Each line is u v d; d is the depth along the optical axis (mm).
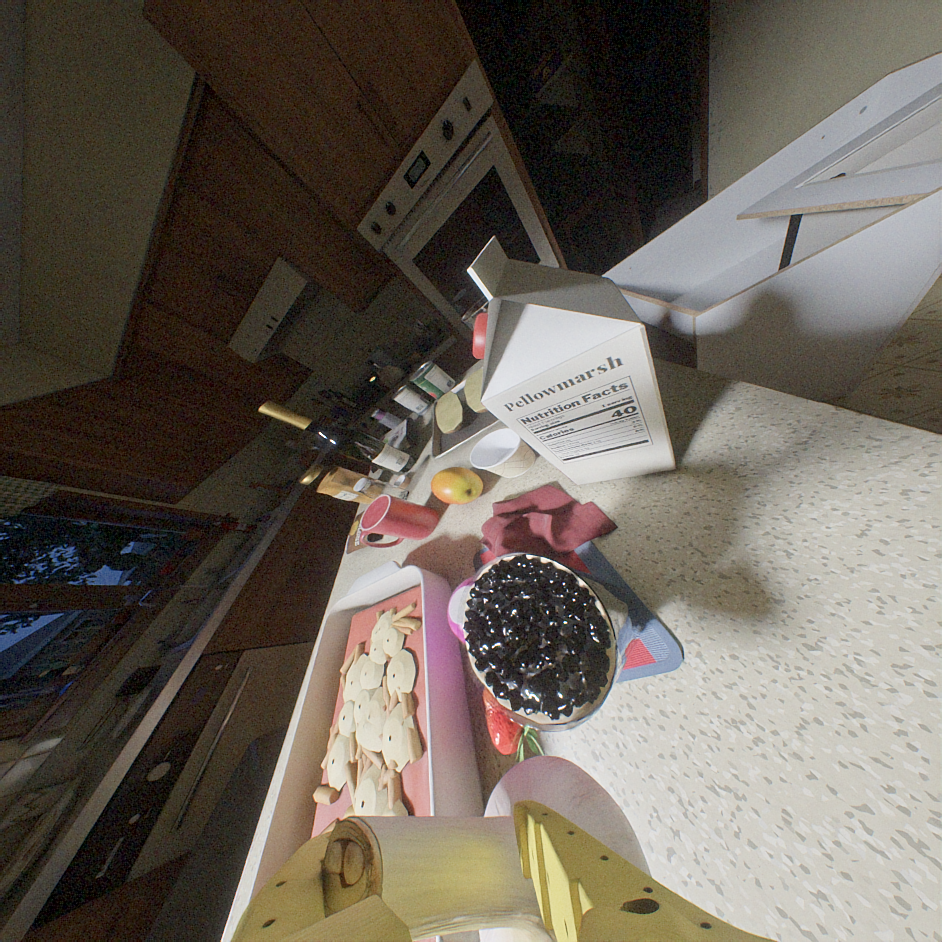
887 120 577
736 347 659
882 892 90
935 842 89
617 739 149
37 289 1152
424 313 1742
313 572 1379
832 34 922
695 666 148
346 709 238
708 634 152
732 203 889
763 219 934
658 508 211
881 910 88
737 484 187
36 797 748
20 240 1029
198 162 962
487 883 53
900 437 151
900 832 93
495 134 871
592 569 213
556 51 1600
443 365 1584
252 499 1903
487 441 366
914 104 555
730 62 1148
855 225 581
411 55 742
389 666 241
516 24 1723
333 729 238
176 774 726
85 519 1358
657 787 131
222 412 1854
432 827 54
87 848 592
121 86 805
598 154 1967
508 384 141
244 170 994
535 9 1588
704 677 143
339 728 231
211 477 1802
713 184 1532
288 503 1524
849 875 94
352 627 322
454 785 156
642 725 147
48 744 868
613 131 1793
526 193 1001
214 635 974
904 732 103
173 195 1007
